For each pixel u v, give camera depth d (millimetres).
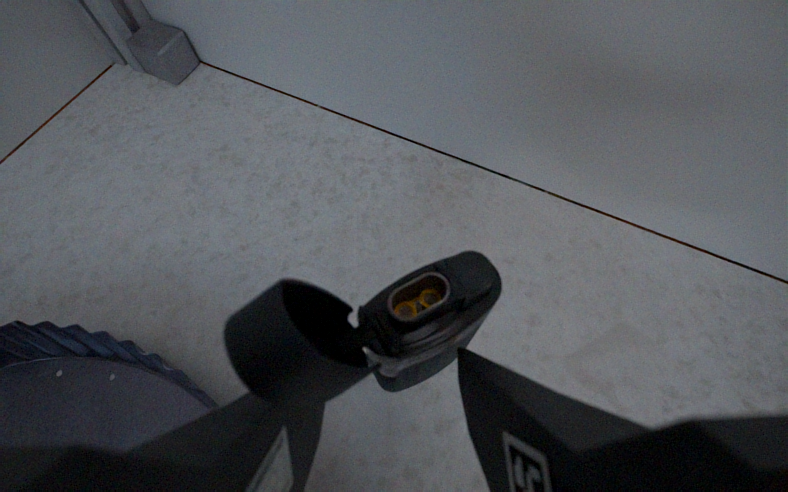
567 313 210
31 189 244
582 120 191
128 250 226
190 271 220
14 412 187
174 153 256
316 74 249
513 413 69
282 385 62
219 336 204
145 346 202
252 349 60
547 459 58
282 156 255
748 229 200
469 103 213
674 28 142
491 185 246
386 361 94
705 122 165
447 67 200
